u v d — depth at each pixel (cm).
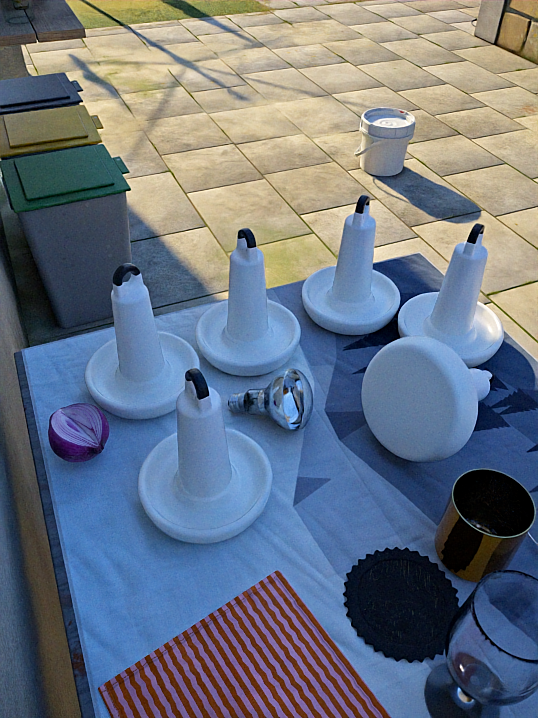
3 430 87.1
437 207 277.3
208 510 67.1
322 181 294.0
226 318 91.7
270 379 85.3
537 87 391.4
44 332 210.5
